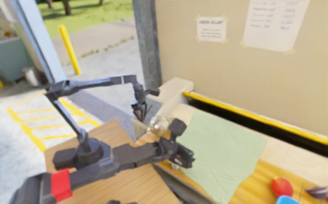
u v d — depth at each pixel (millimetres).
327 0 732
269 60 973
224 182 756
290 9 816
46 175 450
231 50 1081
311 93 921
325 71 843
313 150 884
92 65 4457
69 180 444
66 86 772
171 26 1271
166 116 1144
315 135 781
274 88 1026
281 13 843
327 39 786
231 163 827
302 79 917
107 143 1078
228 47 1083
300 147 917
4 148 2343
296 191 702
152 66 1512
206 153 886
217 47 1128
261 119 898
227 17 1003
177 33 1267
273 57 954
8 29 4010
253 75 1067
